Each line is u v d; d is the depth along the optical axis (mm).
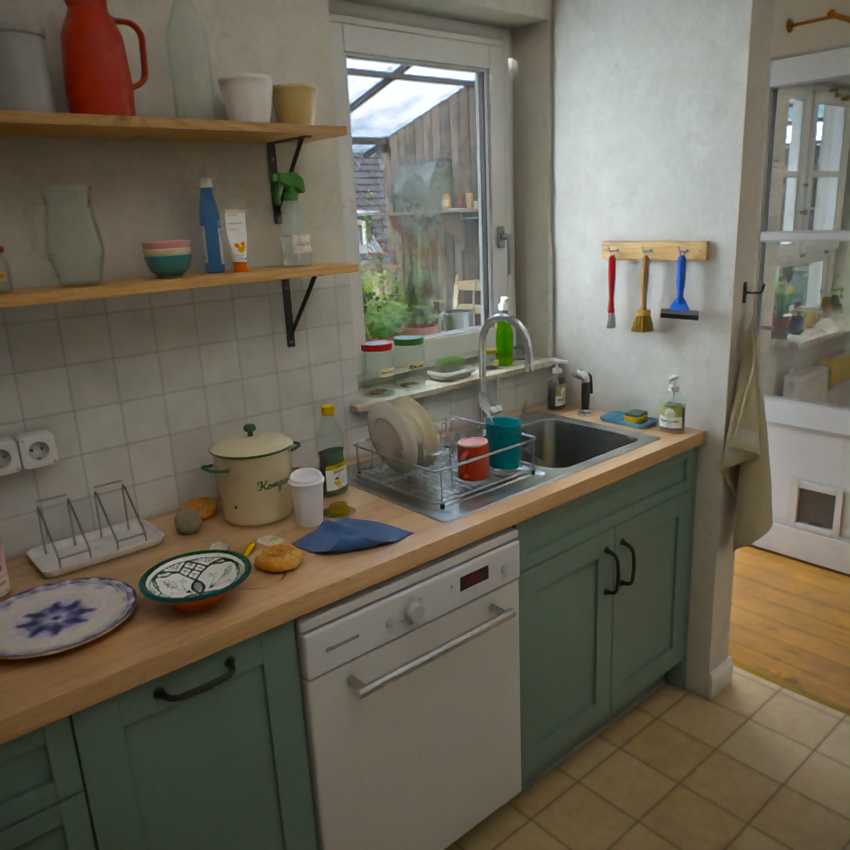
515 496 1805
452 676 1699
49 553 1597
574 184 2428
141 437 1730
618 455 2063
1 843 1118
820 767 2140
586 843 1922
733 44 1959
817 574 3233
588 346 2523
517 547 1764
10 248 1496
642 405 2408
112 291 1439
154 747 1265
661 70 2123
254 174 1805
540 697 1984
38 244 1527
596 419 2427
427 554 1572
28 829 1141
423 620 1599
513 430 1899
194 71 1670
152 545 1610
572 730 2101
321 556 1533
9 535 1582
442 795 1751
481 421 2321
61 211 1544
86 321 1607
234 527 1700
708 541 2329
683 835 1932
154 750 1266
